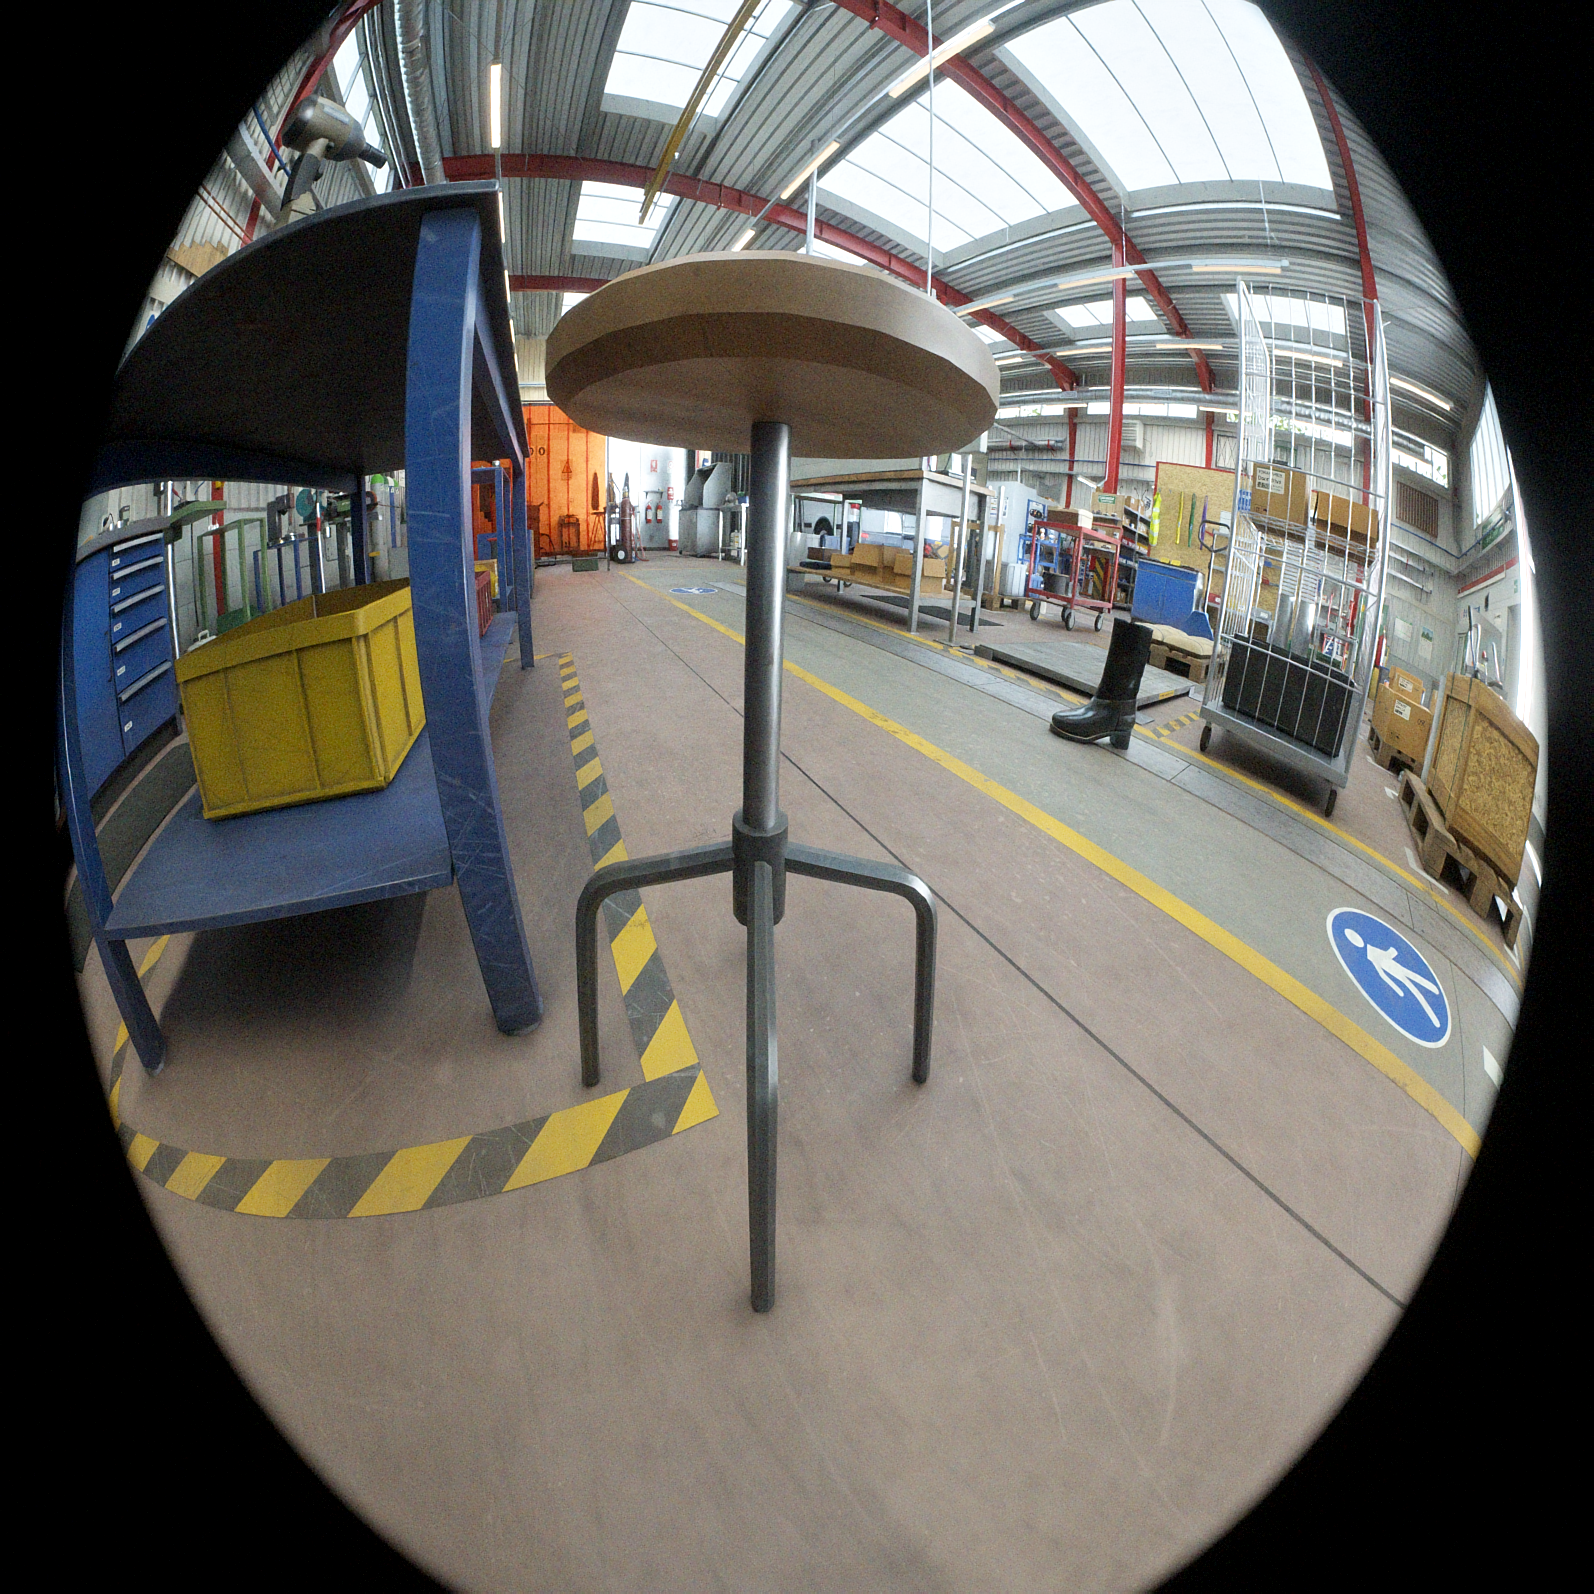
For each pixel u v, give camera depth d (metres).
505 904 0.487
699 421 0.315
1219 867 0.936
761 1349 0.295
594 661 2.128
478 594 1.363
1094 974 0.682
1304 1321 0.162
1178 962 0.686
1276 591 4.852
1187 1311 0.255
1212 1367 0.193
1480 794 0.538
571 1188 0.391
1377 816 1.187
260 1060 0.346
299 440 0.707
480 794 0.444
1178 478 5.959
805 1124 0.489
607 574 6.019
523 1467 0.164
